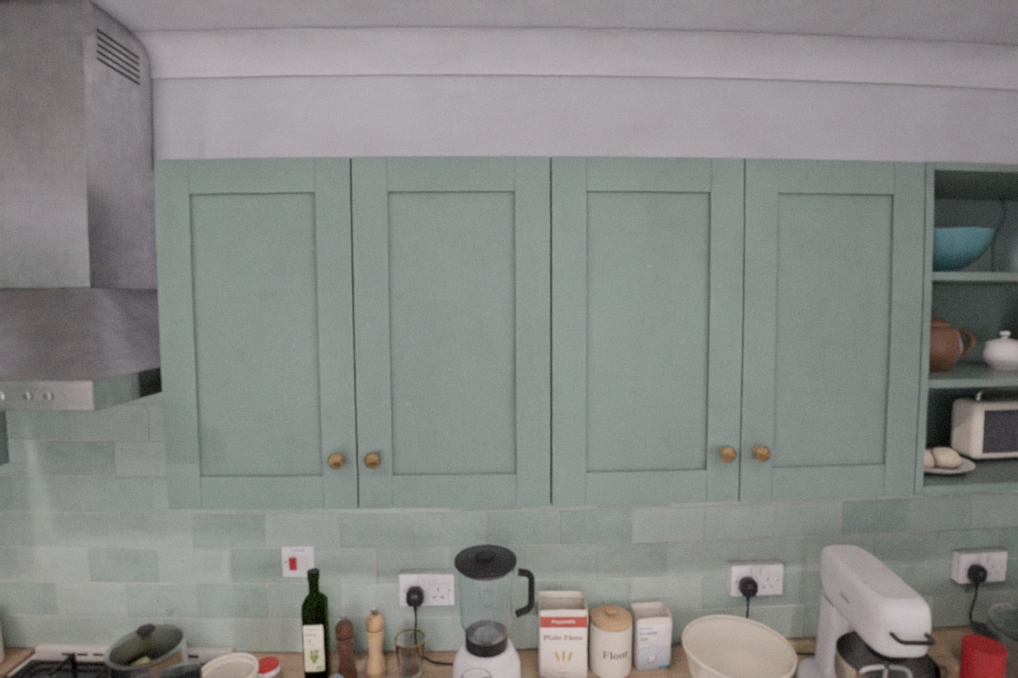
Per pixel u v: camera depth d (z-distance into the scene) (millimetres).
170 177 1046
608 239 1087
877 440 1128
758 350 1101
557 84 1383
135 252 1280
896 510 1471
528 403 1093
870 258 1105
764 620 1477
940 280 1117
